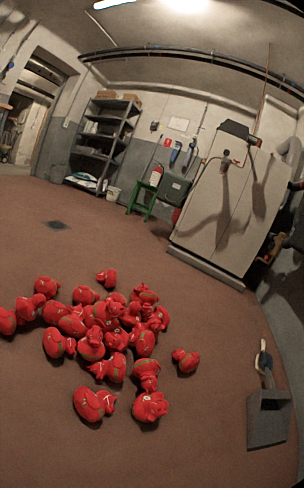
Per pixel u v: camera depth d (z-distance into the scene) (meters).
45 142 2.246
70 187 2.524
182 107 1.943
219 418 0.247
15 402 0.179
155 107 2.106
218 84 1.381
